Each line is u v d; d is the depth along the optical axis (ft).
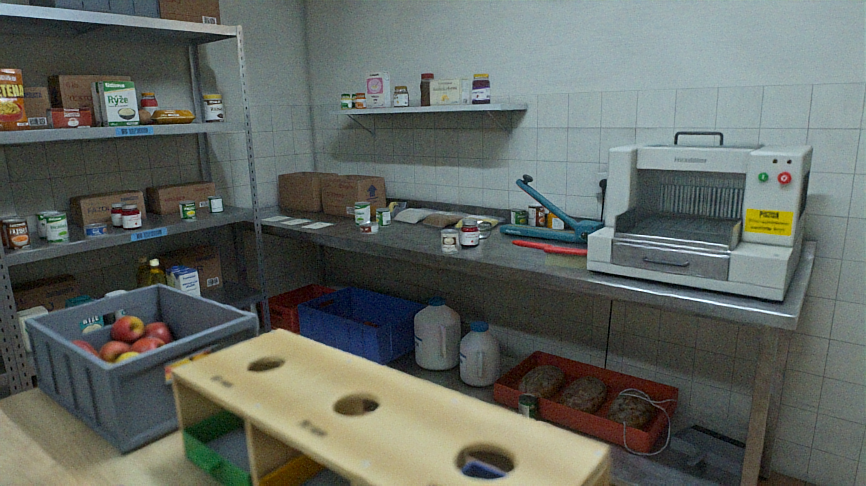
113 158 8.356
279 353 3.109
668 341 7.514
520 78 8.151
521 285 8.853
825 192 6.049
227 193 9.985
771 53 6.116
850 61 5.677
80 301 7.272
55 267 7.897
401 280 10.546
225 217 8.353
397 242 7.471
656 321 7.568
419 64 9.274
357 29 10.004
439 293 9.998
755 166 5.034
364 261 11.104
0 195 7.256
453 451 2.163
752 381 6.920
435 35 8.954
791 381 6.632
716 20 6.396
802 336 6.466
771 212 5.022
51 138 6.389
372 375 2.819
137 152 8.631
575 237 7.089
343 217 9.414
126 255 8.689
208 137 9.557
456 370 8.623
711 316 5.039
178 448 3.108
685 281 5.197
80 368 3.219
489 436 2.258
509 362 8.847
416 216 8.768
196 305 4.053
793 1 5.887
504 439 2.233
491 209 8.823
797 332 6.492
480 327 8.011
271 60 10.369
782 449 6.840
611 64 7.273
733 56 6.361
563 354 8.609
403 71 9.520
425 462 2.098
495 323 9.331
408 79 9.486
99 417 3.192
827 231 6.108
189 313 4.144
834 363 6.304
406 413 2.450
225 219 8.358
